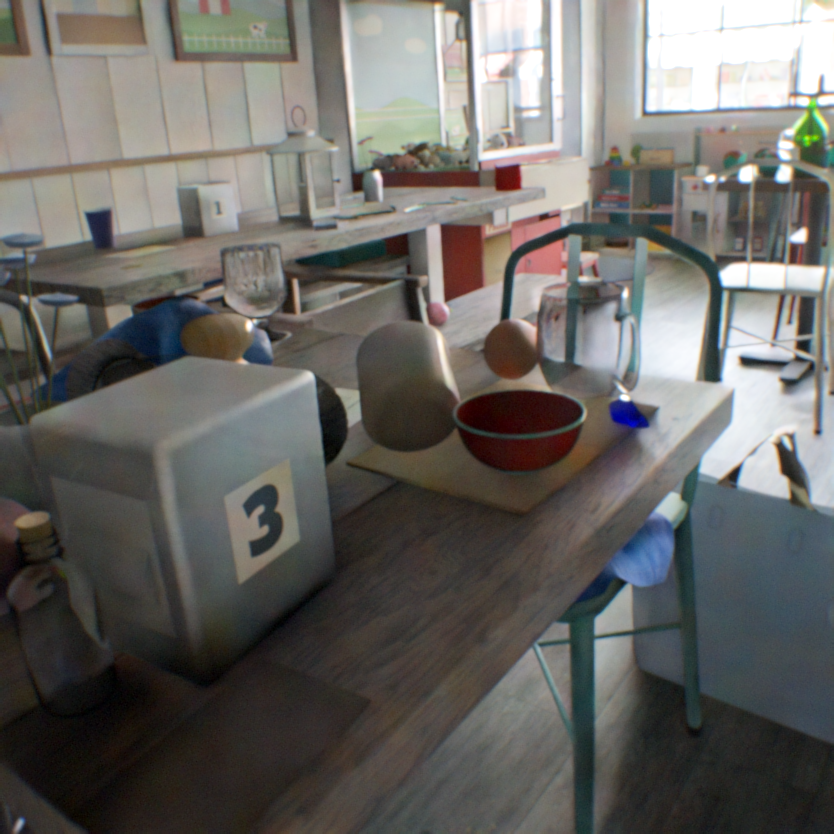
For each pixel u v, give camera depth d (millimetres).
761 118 5037
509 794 1240
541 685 1477
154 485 355
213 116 2987
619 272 5027
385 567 493
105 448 365
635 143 5596
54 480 395
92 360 664
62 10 2440
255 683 388
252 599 412
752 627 1323
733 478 1342
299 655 416
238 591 402
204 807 316
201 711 371
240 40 3014
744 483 2192
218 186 2102
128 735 366
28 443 488
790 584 1262
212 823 309
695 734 1322
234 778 330
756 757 1271
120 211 2686
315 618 447
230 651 402
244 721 363
